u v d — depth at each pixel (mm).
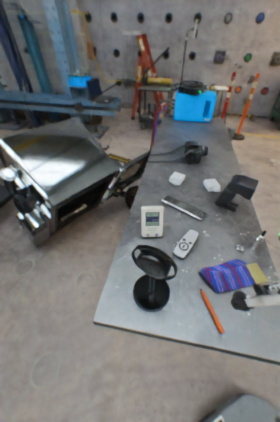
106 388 950
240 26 3207
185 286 603
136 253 690
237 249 706
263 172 2458
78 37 2735
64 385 957
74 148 1237
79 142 1271
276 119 3602
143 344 1086
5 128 3375
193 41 3441
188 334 506
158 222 710
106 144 2980
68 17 2533
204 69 3678
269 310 553
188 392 945
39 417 880
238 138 3172
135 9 3317
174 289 595
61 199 1076
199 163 1166
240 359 1044
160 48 3597
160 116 3258
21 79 2966
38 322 1159
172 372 998
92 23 3553
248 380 982
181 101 1600
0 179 2253
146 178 1039
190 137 1451
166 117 1780
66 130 1263
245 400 818
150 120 3272
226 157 1229
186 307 556
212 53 3499
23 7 2643
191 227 786
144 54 3114
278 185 2253
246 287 603
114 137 3178
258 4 3018
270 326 523
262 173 2440
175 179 989
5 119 3552
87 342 1088
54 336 1107
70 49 2745
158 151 1272
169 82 3124
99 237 1647
